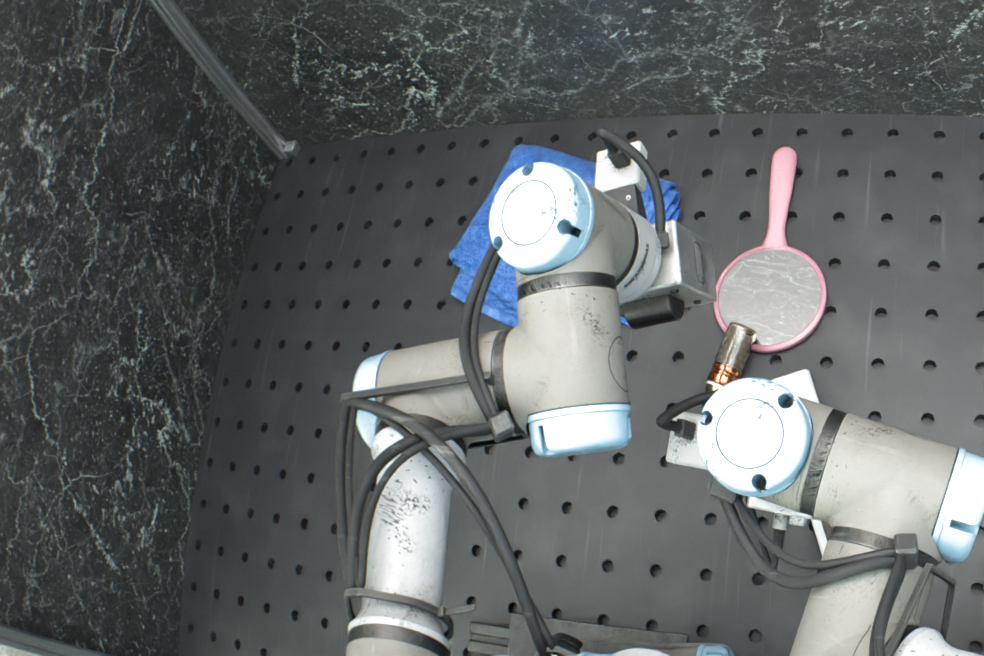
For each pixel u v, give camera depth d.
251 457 0.867
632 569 0.850
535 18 0.847
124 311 0.704
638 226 0.581
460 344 0.486
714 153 1.007
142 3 0.645
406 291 0.944
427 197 0.987
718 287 0.939
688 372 0.919
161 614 0.751
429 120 1.000
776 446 0.500
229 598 0.806
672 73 0.951
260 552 0.829
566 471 0.880
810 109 1.020
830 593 0.497
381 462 0.435
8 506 0.489
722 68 0.947
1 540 0.471
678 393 0.912
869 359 0.929
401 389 0.473
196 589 0.805
